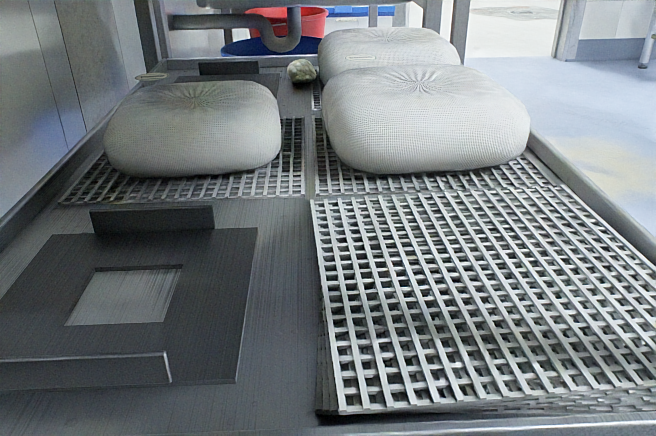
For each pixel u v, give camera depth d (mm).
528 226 418
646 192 1600
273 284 384
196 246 423
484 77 582
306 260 410
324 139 625
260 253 420
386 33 828
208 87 606
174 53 1318
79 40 767
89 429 276
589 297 339
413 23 4255
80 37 771
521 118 508
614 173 1722
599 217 428
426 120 492
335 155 587
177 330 336
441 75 597
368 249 393
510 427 249
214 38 1899
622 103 2359
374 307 345
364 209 460
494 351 304
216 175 542
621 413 255
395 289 351
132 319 352
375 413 282
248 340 333
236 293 369
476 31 3910
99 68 837
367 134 492
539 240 400
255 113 524
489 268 376
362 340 311
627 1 2917
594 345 308
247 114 521
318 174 545
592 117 2203
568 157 1842
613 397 278
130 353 287
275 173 553
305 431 249
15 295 371
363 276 377
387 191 507
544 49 3342
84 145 588
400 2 1093
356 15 2834
